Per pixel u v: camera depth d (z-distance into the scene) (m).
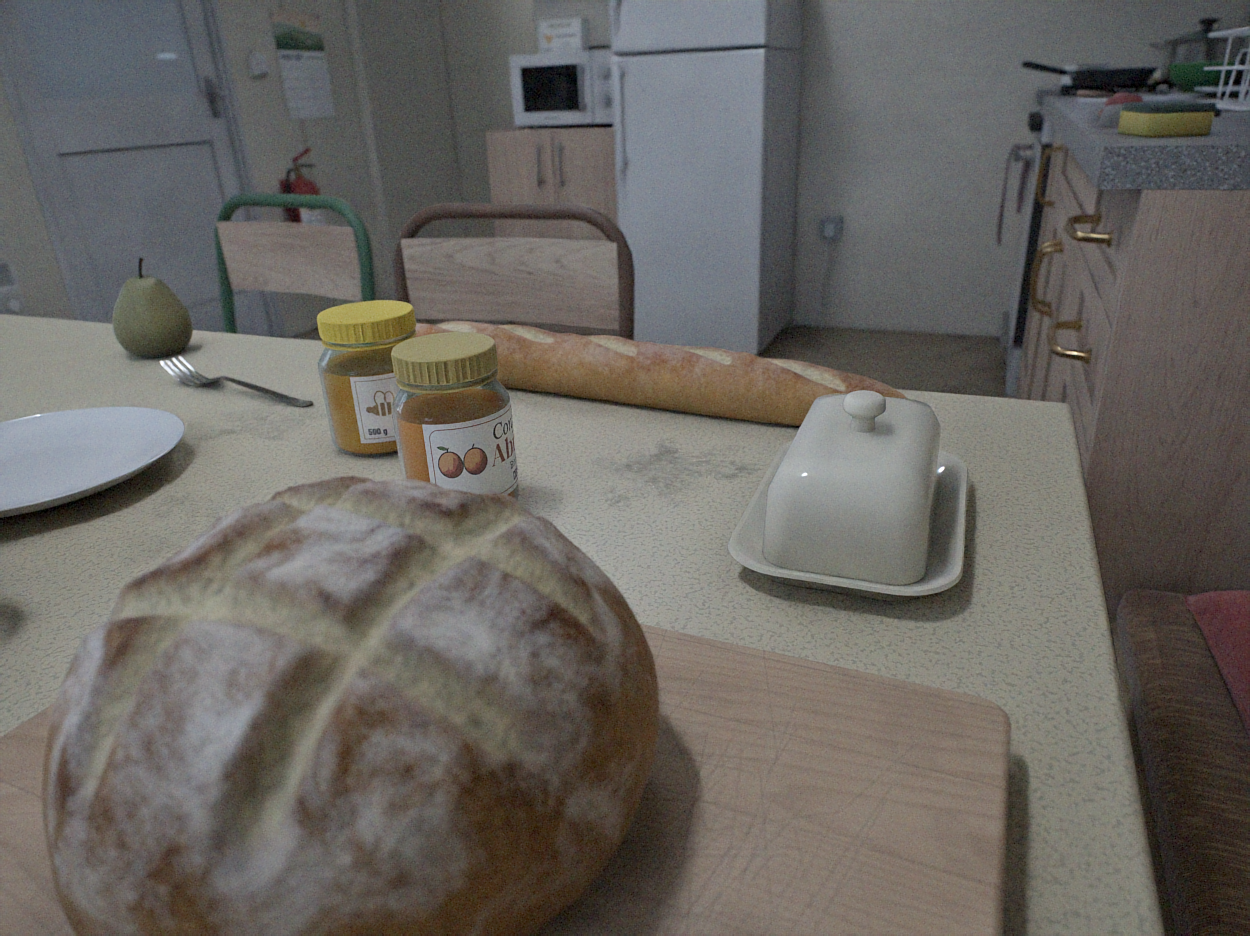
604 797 0.243
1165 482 0.940
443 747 0.210
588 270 1.197
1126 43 2.926
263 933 0.199
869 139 3.345
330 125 3.982
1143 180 0.841
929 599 0.435
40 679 0.404
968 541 0.486
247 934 0.200
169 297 0.900
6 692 0.396
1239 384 0.877
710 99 2.924
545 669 0.235
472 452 0.506
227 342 0.959
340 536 0.258
